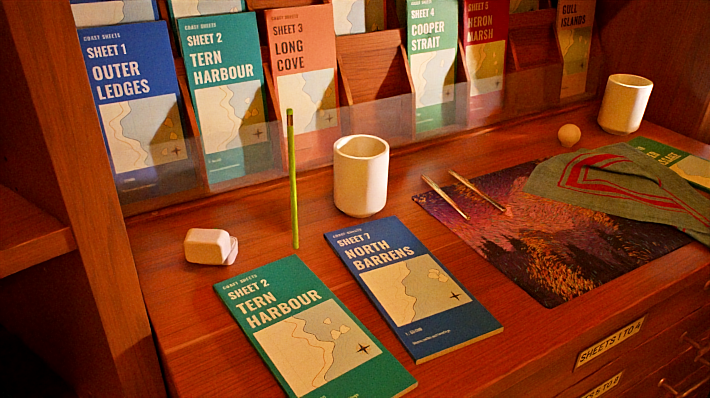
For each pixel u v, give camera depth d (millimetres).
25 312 670
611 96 978
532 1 1055
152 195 752
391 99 918
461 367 524
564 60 1102
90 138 432
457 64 961
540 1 1066
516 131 1013
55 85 399
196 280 625
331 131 833
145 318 543
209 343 543
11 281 648
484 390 508
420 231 722
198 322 567
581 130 1024
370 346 535
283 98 806
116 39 663
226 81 752
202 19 708
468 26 943
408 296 600
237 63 752
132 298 522
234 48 743
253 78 771
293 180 629
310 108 835
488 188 821
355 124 897
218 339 548
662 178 860
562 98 1091
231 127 778
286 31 773
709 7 928
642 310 631
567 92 1093
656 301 641
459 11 971
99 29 650
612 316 592
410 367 522
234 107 771
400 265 647
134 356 553
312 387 491
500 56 1006
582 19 1089
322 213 754
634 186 824
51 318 609
